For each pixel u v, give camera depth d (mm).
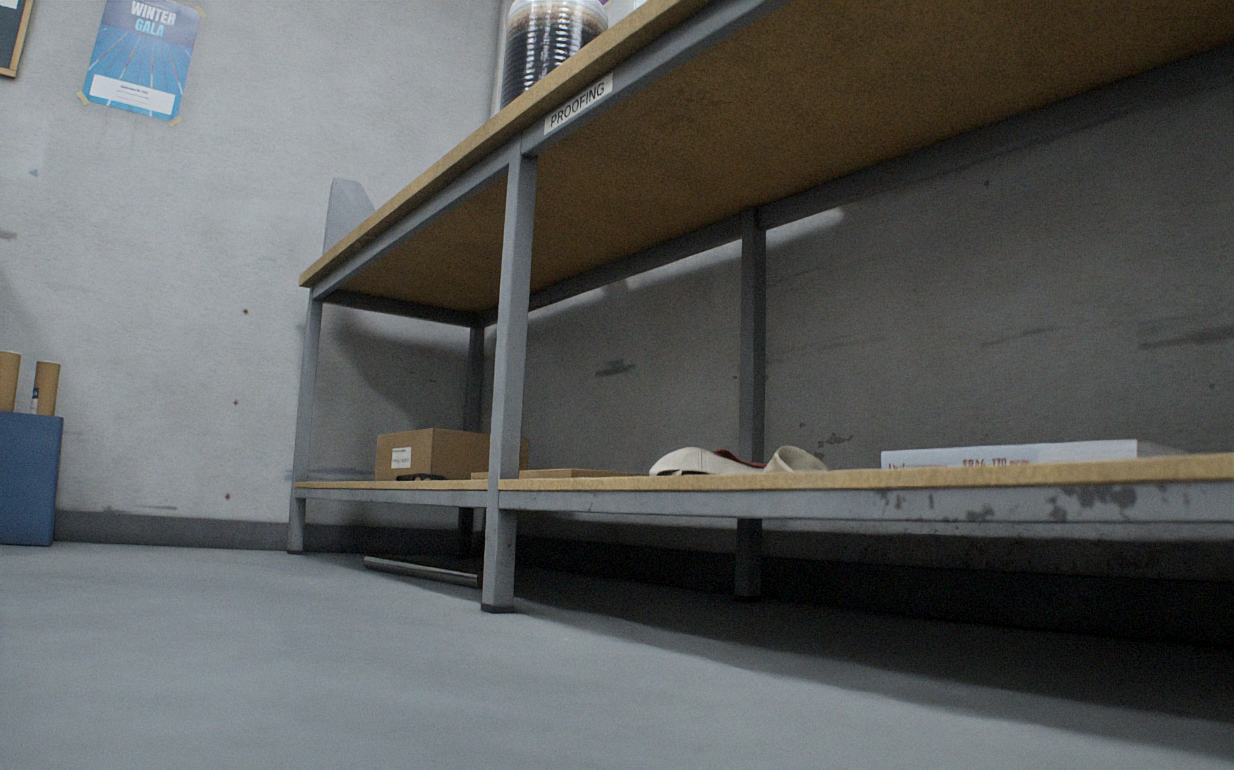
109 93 2364
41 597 1090
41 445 1957
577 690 782
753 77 1248
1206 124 1132
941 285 1514
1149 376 1179
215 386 2501
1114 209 1248
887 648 1084
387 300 2703
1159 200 1187
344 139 2821
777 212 1741
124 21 2400
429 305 2793
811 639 1166
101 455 2283
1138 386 1192
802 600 1688
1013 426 1363
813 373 1754
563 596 1678
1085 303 1277
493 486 1381
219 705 621
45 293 2226
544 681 818
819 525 1691
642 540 2164
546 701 729
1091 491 596
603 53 1201
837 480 802
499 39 3202
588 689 789
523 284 1433
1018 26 1048
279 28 2707
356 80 2863
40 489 1945
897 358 1580
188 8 2524
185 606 1152
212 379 2497
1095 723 645
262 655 844
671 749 587
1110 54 1087
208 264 2518
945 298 1504
